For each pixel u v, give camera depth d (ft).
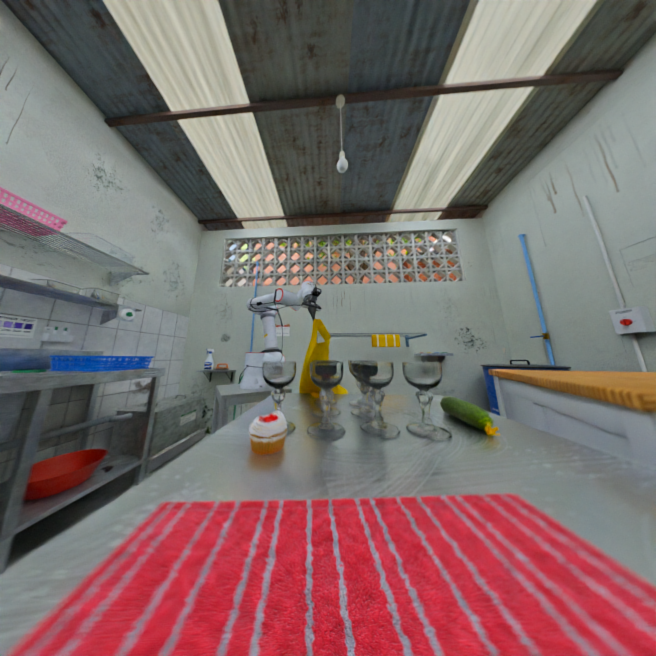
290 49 3.897
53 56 4.019
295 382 7.052
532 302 5.954
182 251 7.632
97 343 4.771
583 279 4.738
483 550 0.439
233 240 8.717
